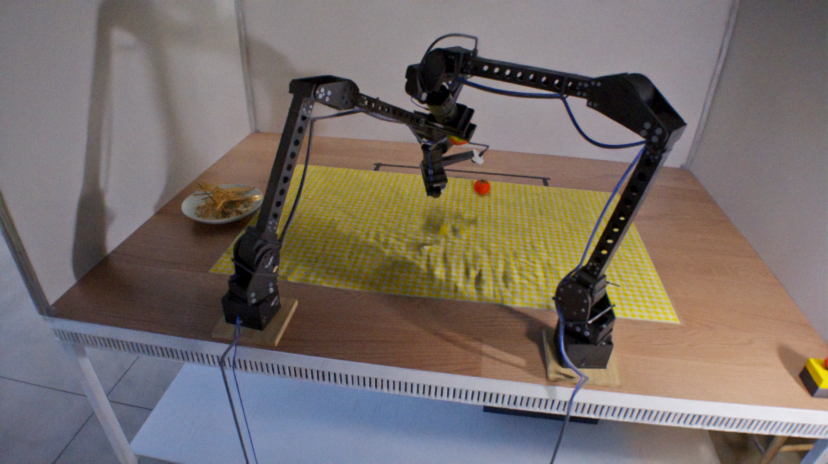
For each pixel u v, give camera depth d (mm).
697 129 1909
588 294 945
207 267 1319
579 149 2040
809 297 1190
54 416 1843
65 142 1157
